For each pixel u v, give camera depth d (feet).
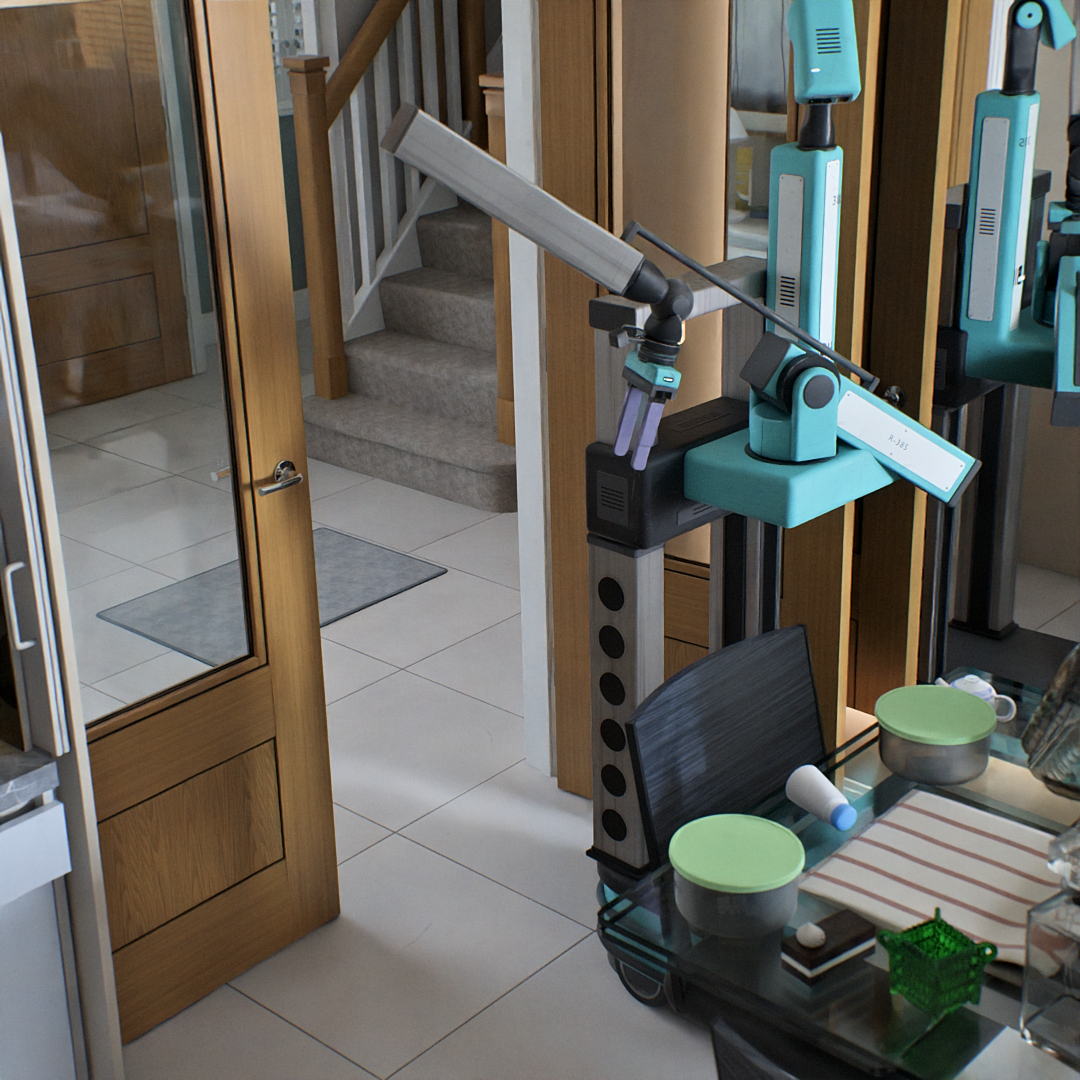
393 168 21.598
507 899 12.447
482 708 15.156
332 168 20.909
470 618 16.911
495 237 18.942
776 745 9.605
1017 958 7.419
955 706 9.054
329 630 16.749
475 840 13.179
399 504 19.877
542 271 12.545
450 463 19.686
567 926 12.126
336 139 20.766
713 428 10.410
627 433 9.857
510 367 19.355
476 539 18.816
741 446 10.192
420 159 8.692
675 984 8.922
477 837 13.217
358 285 21.996
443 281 21.609
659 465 9.992
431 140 8.678
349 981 11.633
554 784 13.915
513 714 15.037
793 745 9.668
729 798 9.400
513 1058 10.870
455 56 22.055
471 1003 11.376
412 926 12.180
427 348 21.178
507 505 19.492
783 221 10.236
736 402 10.870
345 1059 10.915
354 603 17.267
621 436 9.851
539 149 12.236
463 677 15.726
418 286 21.407
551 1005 11.334
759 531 11.079
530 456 13.170
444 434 20.138
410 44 21.396
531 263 12.546
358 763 14.324
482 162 8.801
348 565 18.180
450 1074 10.753
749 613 11.309
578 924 12.144
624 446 9.878
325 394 21.519
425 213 22.229
